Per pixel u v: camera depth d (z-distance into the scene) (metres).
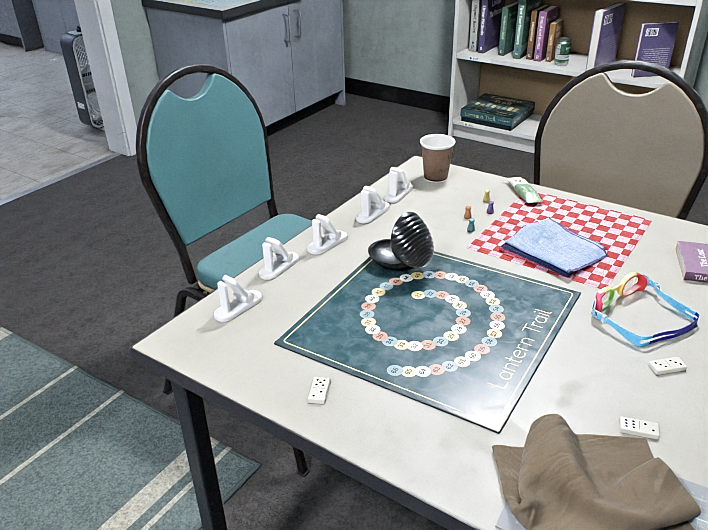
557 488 0.809
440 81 3.980
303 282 1.237
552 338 1.082
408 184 1.518
